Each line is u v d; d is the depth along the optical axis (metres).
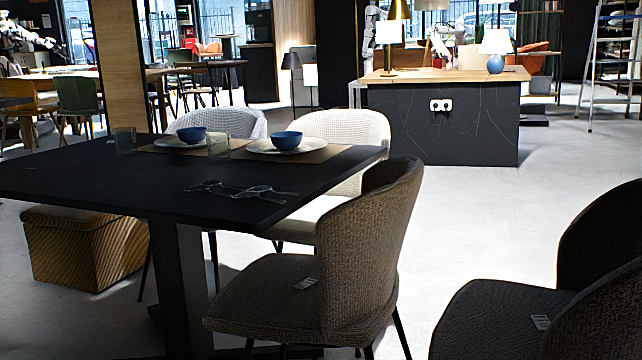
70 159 1.888
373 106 4.566
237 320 1.359
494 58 4.295
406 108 4.497
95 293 2.590
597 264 1.385
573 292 1.404
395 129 4.568
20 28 6.627
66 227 2.517
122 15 5.091
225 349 1.995
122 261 2.692
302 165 1.650
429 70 4.927
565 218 3.244
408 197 1.274
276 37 8.723
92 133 5.429
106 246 2.591
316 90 8.077
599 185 3.830
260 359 1.966
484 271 2.617
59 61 12.855
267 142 1.901
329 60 7.899
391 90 4.491
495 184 3.971
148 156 1.875
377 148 1.825
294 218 2.044
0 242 3.309
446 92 4.378
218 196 1.382
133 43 5.137
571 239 1.406
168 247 1.791
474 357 1.157
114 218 2.613
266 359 1.967
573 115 6.508
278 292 1.480
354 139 2.254
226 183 1.496
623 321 0.930
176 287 1.822
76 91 5.330
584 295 0.949
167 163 1.760
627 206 1.315
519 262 2.694
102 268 2.580
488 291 1.434
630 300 0.919
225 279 2.668
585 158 4.559
